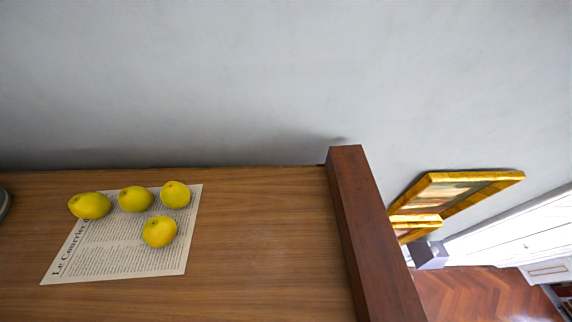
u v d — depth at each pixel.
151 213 0.634
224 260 0.542
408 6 0.392
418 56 0.470
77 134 0.662
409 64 0.485
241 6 0.389
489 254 2.190
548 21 0.415
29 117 0.603
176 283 0.511
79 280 0.520
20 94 0.540
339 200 0.568
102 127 0.639
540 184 0.963
